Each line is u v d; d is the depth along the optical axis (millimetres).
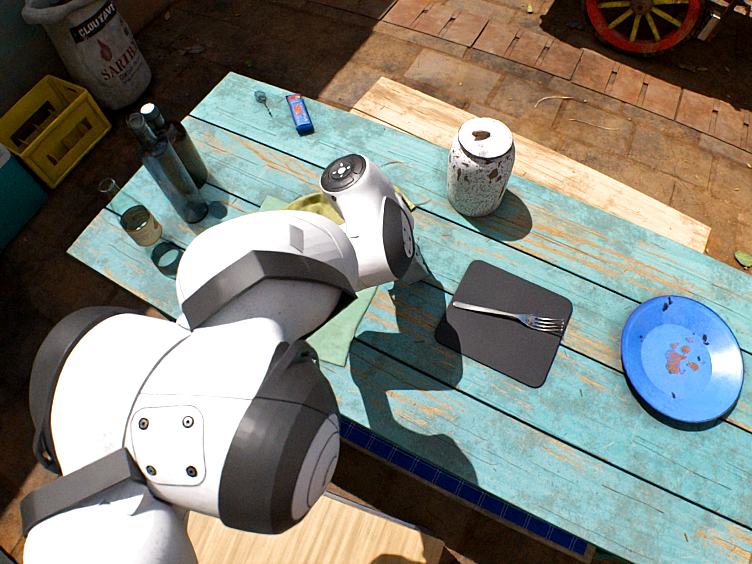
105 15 1822
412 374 824
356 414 797
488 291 884
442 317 864
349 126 1087
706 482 715
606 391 794
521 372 813
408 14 2390
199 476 256
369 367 833
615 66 2171
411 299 887
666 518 696
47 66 2079
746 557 657
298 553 733
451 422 785
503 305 870
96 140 2061
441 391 809
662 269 893
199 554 735
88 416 270
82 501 250
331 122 1096
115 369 276
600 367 813
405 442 773
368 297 891
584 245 924
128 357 281
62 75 2172
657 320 838
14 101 2006
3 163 1692
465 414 790
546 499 723
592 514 708
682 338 827
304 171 1033
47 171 1904
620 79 2129
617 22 2105
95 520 246
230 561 729
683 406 761
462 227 954
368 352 845
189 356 287
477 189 876
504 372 814
